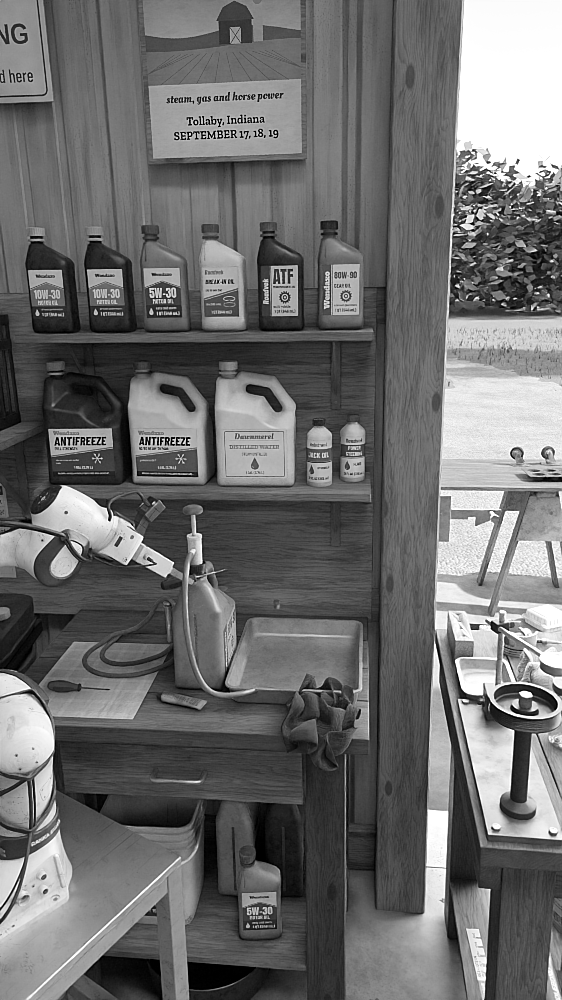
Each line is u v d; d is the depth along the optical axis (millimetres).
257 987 1931
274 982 1969
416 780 2052
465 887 1999
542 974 1338
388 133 1777
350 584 2046
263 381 1788
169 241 1899
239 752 1619
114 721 1590
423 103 1594
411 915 2164
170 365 1931
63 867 1374
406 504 1839
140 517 1495
